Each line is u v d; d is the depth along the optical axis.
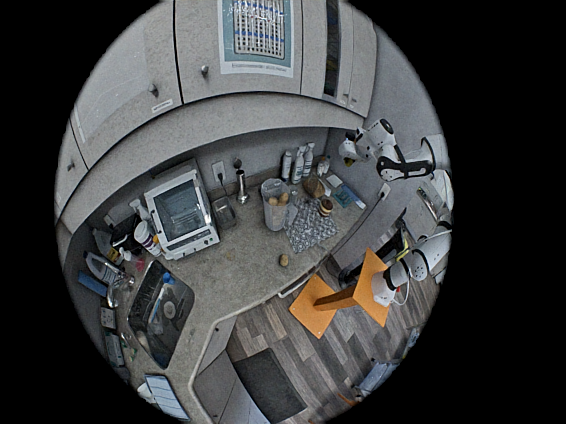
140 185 0.482
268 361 0.703
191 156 0.568
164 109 0.173
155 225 0.407
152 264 0.540
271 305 1.115
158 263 0.579
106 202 0.364
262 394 0.423
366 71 0.247
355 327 0.738
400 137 0.310
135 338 0.217
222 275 0.522
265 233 0.662
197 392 0.156
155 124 0.192
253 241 0.634
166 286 0.621
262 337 0.893
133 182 0.445
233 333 0.921
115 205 0.420
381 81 0.249
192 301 0.587
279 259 0.567
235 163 0.686
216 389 0.255
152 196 0.419
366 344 0.514
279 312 1.059
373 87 0.333
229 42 0.134
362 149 0.353
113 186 0.189
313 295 1.121
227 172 0.742
